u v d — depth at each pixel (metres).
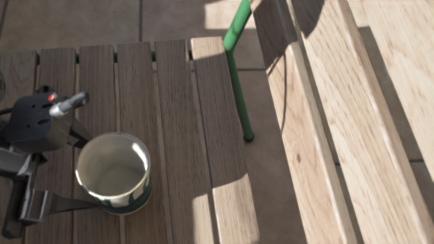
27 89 0.615
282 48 0.449
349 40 0.339
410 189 0.280
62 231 0.521
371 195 0.310
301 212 0.406
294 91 0.423
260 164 1.058
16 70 0.630
